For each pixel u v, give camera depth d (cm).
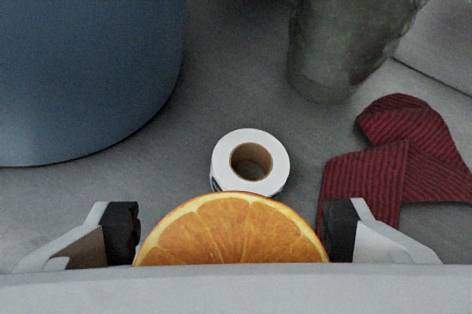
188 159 41.8
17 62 27.2
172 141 42.6
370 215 14.7
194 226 14.2
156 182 40.1
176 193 39.8
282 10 54.1
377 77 50.5
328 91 48.5
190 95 45.7
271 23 52.8
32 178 38.8
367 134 45.1
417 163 44.0
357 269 11.0
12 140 34.6
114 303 9.9
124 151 41.3
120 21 29.1
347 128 46.3
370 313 9.7
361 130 46.4
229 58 49.1
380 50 52.4
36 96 30.5
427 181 42.5
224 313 9.6
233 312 9.6
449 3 44.3
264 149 39.5
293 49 51.1
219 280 10.5
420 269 11.0
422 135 44.8
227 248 14.2
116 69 32.5
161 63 37.9
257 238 14.2
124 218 14.5
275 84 48.1
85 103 33.5
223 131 44.0
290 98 47.3
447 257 40.3
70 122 34.6
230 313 9.6
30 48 26.6
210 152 42.5
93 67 30.7
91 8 26.5
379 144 45.0
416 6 46.3
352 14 51.0
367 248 14.3
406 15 47.5
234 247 14.2
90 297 10.1
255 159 41.9
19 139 34.6
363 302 9.9
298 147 44.2
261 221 14.3
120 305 9.8
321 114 46.8
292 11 54.3
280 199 40.9
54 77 29.5
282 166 38.8
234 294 10.1
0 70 27.4
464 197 42.3
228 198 14.2
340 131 45.9
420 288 10.4
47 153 37.5
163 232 14.1
